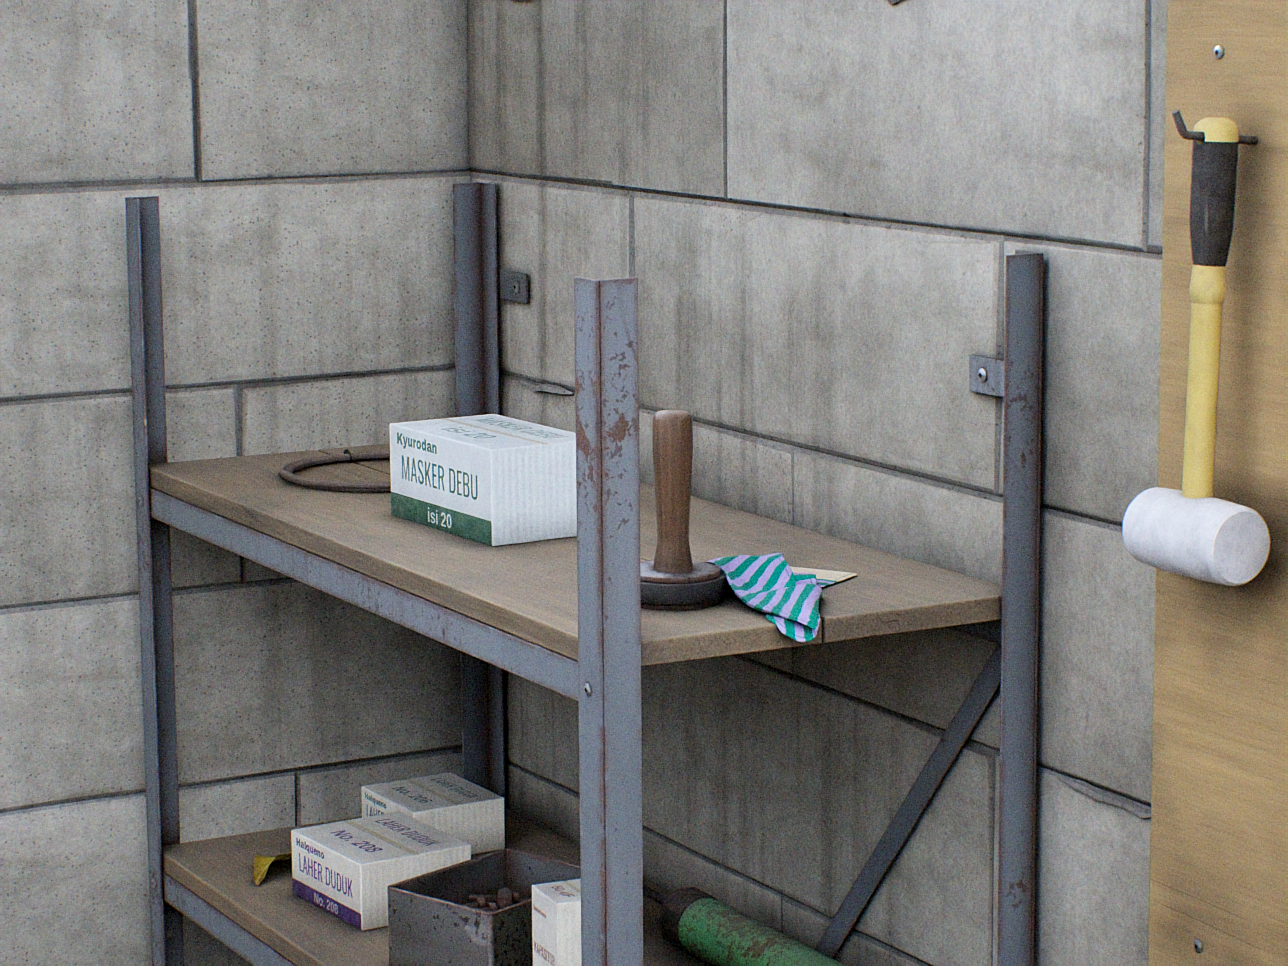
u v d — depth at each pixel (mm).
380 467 3083
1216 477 2193
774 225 2759
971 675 2547
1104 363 2353
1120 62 2304
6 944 3174
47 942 3196
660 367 2967
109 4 3087
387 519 2789
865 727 2698
